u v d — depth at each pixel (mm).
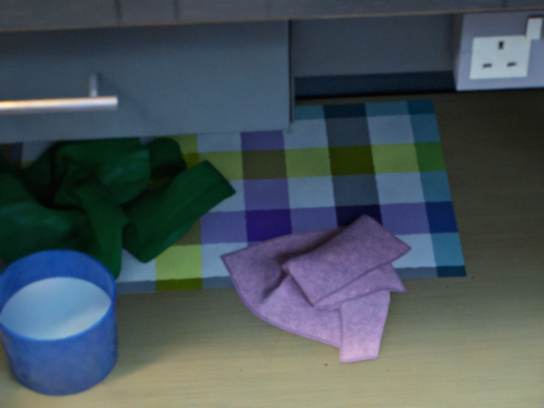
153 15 1333
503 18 1389
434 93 2333
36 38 1362
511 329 1983
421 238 2088
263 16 1343
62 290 1928
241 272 2039
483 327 1985
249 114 1445
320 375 1930
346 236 2061
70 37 1364
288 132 2226
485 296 2021
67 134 1445
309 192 2144
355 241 2054
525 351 1959
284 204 2128
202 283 2029
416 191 2148
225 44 1384
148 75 1402
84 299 1918
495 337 1974
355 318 1985
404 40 1453
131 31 1365
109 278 1890
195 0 1325
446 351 1958
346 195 2141
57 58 1380
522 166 2185
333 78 2297
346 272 2015
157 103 1427
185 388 1914
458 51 1422
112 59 1386
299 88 2306
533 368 1941
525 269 2054
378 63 1470
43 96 1410
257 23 1370
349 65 1469
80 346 1841
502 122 2247
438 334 1977
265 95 1430
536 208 2130
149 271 2042
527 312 2003
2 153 2191
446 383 1923
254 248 2068
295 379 1925
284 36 1382
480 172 2176
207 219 2106
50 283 1935
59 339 1817
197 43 1380
